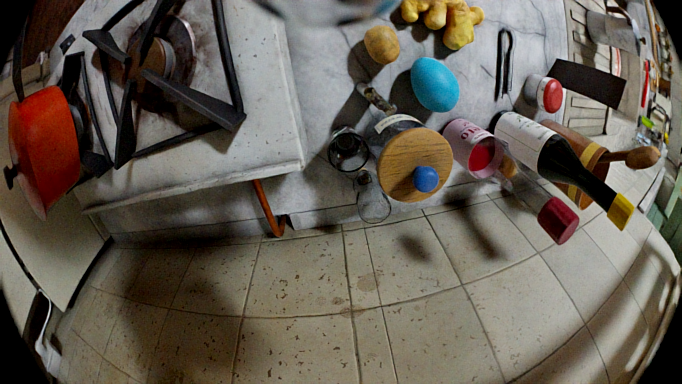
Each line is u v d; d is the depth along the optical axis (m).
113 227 0.364
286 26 0.228
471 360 0.156
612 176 0.307
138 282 0.286
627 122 0.342
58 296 0.129
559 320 0.143
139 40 0.116
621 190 0.252
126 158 0.190
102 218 0.347
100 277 0.279
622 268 0.126
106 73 0.142
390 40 0.207
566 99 0.288
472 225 0.330
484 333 0.178
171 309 0.245
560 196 0.325
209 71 0.179
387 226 0.368
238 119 0.186
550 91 0.225
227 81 0.188
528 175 0.377
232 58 0.177
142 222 0.360
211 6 0.145
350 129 0.281
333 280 0.289
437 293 0.243
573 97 0.293
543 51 0.241
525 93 0.278
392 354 0.187
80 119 0.160
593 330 0.097
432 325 0.207
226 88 0.191
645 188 0.196
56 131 0.097
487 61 0.260
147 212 0.348
